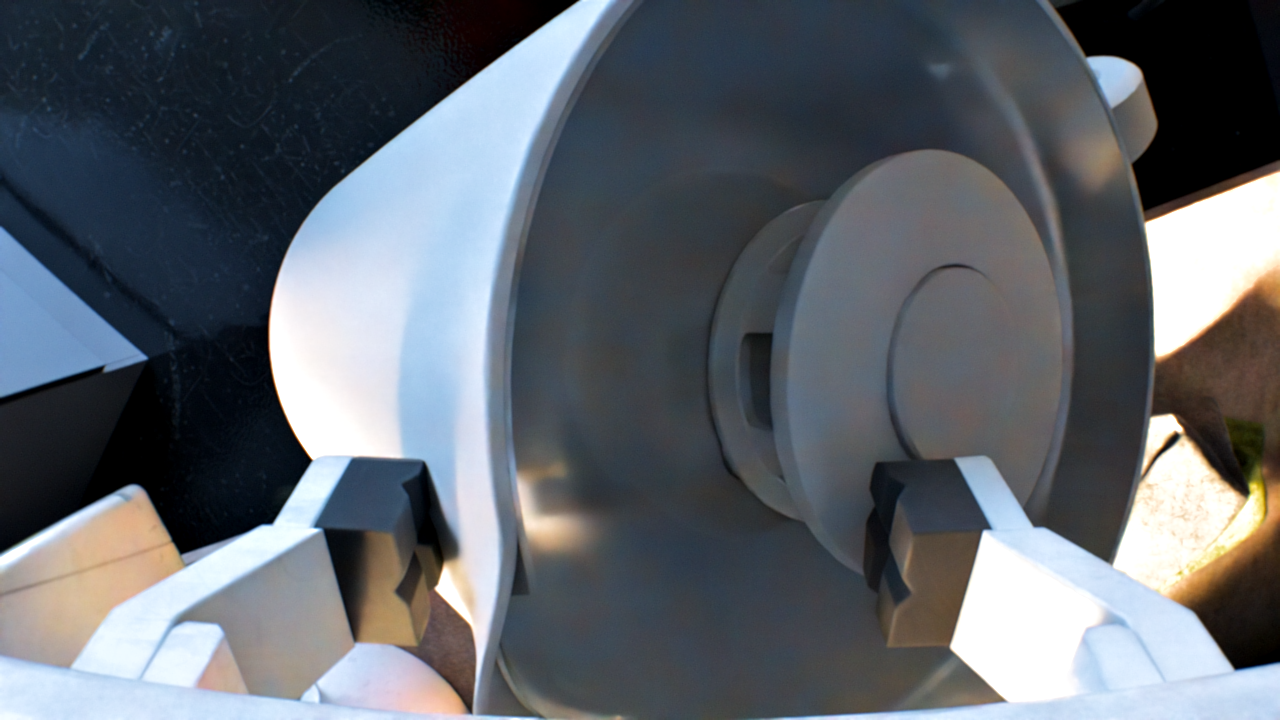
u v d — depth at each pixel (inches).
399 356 4.06
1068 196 6.06
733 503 4.85
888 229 4.09
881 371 4.08
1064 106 5.56
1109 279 6.03
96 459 59.07
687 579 4.63
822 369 3.88
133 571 14.31
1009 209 4.69
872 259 4.03
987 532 3.30
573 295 4.13
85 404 52.30
